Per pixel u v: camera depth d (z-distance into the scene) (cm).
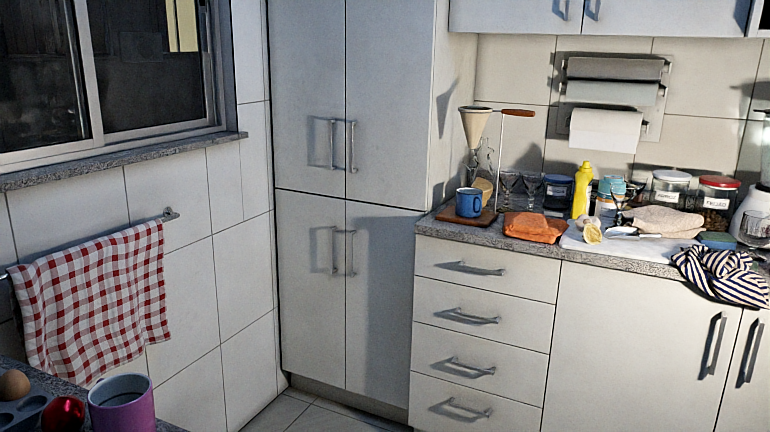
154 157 152.7
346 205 194.8
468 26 172.1
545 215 184.6
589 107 193.5
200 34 175.9
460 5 171.5
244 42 181.6
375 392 211.5
